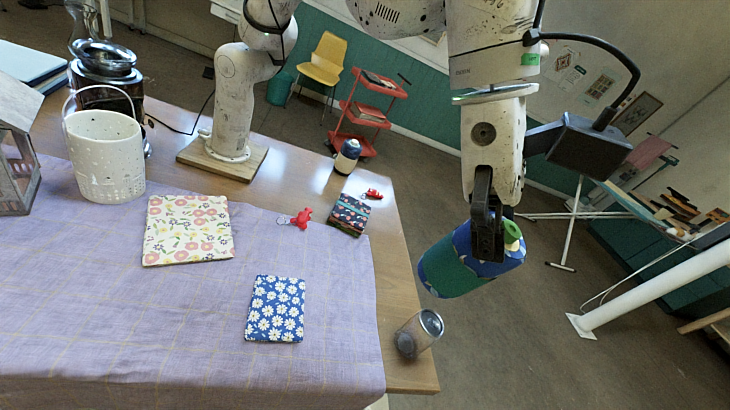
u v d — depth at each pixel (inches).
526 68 8.48
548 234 133.82
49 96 27.92
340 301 24.52
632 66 7.46
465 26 8.50
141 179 23.12
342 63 115.75
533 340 74.31
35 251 17.81
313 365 19.71
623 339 93.19
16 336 14.68
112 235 20.53
